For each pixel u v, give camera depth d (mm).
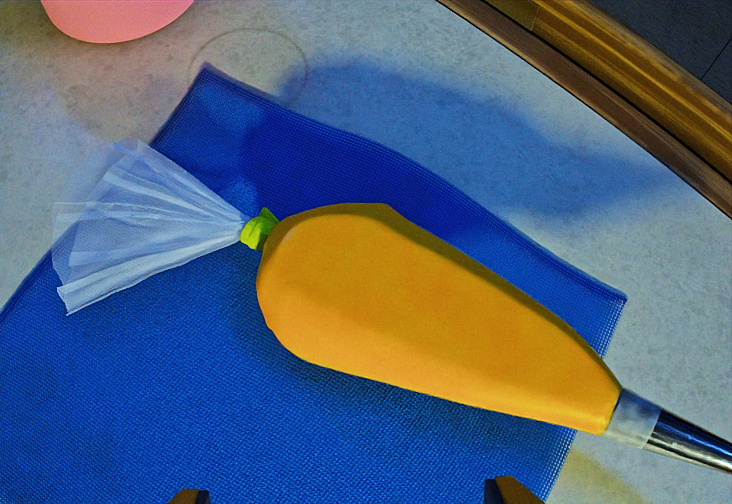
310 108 380
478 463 307
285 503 296
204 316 329
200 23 402
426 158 371
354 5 412
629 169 376
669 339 337
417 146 374
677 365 331
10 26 397
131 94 379
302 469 302
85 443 300
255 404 313
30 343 317
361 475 303
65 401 307
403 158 368
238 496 296
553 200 365
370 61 395
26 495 286
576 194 367
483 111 385
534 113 387
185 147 365
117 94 378
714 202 372
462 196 361
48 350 316
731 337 338
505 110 387
